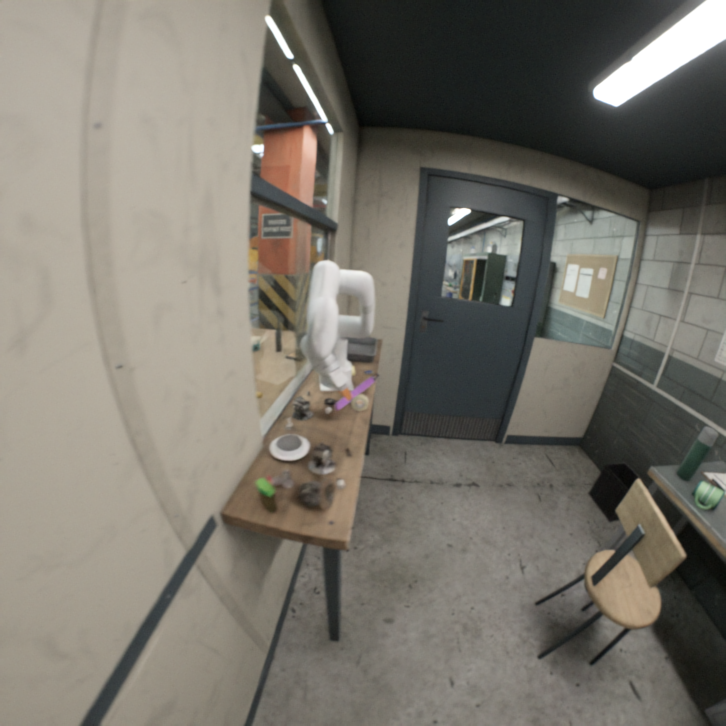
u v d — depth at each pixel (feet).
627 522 1.990
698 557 2.563
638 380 5.086
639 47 1.169
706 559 2.402
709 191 2.790
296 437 2.380
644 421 4.735
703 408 3.226
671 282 4.086
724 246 2.713
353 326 3.219
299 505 1.768
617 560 1.870
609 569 1.926
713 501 1.827
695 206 3.184
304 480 2.006
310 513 1.714
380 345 5.365
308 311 2.391
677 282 3.921
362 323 3.125
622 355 5.725
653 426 4.440
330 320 2.316
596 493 4.968
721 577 2.019
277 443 2.270
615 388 5.900
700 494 2.008
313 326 2.277
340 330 3.254
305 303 8.942
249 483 1.895
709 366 3.171
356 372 4.058
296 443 2.300
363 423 2.829
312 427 2.689
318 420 2.816
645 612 1.589
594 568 2.251
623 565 2.185
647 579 1.418
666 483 2.462
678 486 2.354
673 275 4.014
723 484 2.170
